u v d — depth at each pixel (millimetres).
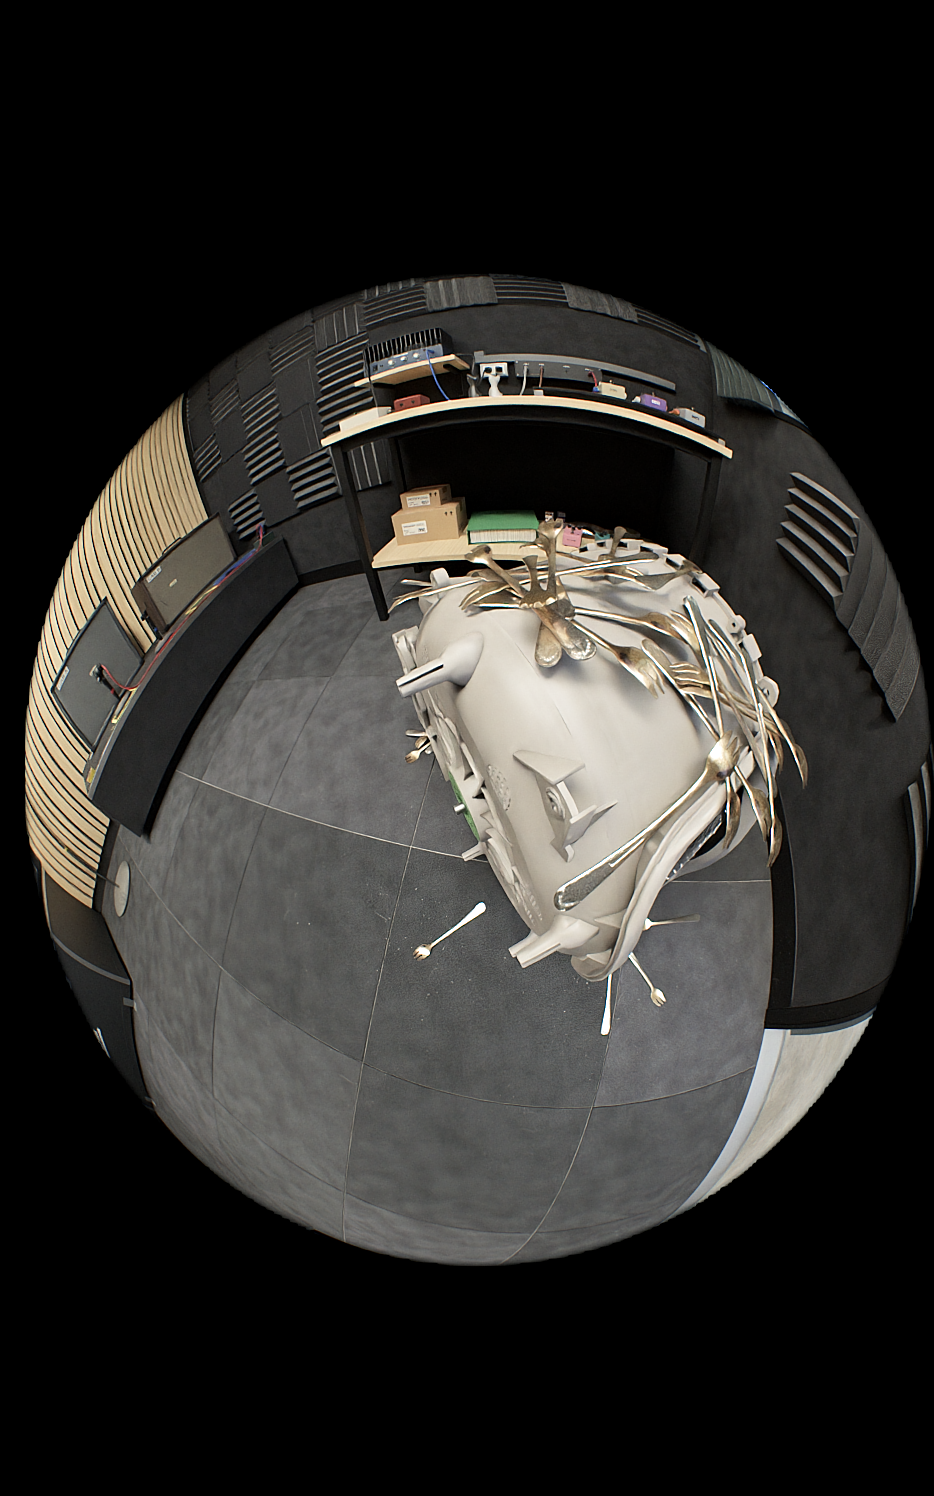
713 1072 306
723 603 225
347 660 1054
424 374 522
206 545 913
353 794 762
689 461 619
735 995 397
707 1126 209
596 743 189
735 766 165
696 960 472
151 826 759
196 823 757
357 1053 442
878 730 161
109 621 443
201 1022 410
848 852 239
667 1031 405
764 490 341
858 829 217
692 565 217
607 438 693
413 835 696
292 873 661
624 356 298
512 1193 220
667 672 194
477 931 578
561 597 209
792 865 433
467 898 614
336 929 590
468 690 233
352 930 589
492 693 214
